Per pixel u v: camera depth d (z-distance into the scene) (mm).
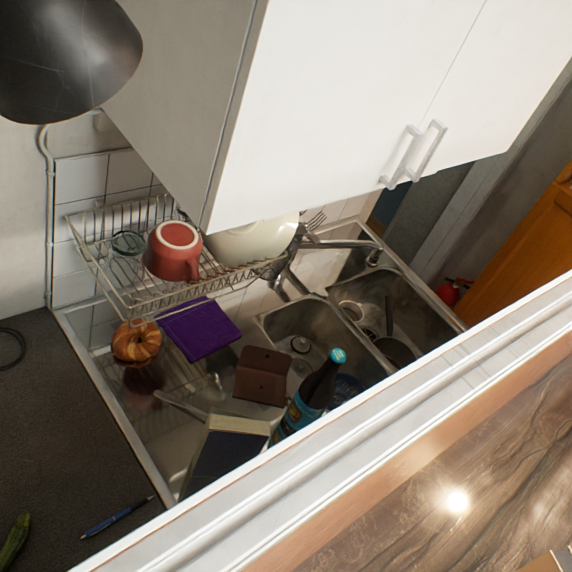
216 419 1042
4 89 512
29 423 1103
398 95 883
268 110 728
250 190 824
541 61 1095
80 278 1284
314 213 1710
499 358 515
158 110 835
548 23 1007
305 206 948
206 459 1104
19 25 476
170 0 738
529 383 1636
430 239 2810
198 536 342
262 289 1546
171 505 1093
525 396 1647
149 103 849
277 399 1318
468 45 903
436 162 1131
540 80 1152
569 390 1718
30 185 1038
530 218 2159
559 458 1532
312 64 717
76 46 499
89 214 1163
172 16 744
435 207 2838
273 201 880
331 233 1797
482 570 1257
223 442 1060
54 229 1136
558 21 1024
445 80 935
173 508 343
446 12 809
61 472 1060
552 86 2197
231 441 1058
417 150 1047
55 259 1195
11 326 1229
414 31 795
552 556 1028
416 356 1752
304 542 910
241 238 1219
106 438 1127
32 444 1079
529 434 1556
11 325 1231
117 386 1228
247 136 738
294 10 639
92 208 1138
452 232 2704
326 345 1633
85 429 1127
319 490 379
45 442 1088
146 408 1214
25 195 1047
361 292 1787
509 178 2512
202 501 352
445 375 493
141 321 1315
